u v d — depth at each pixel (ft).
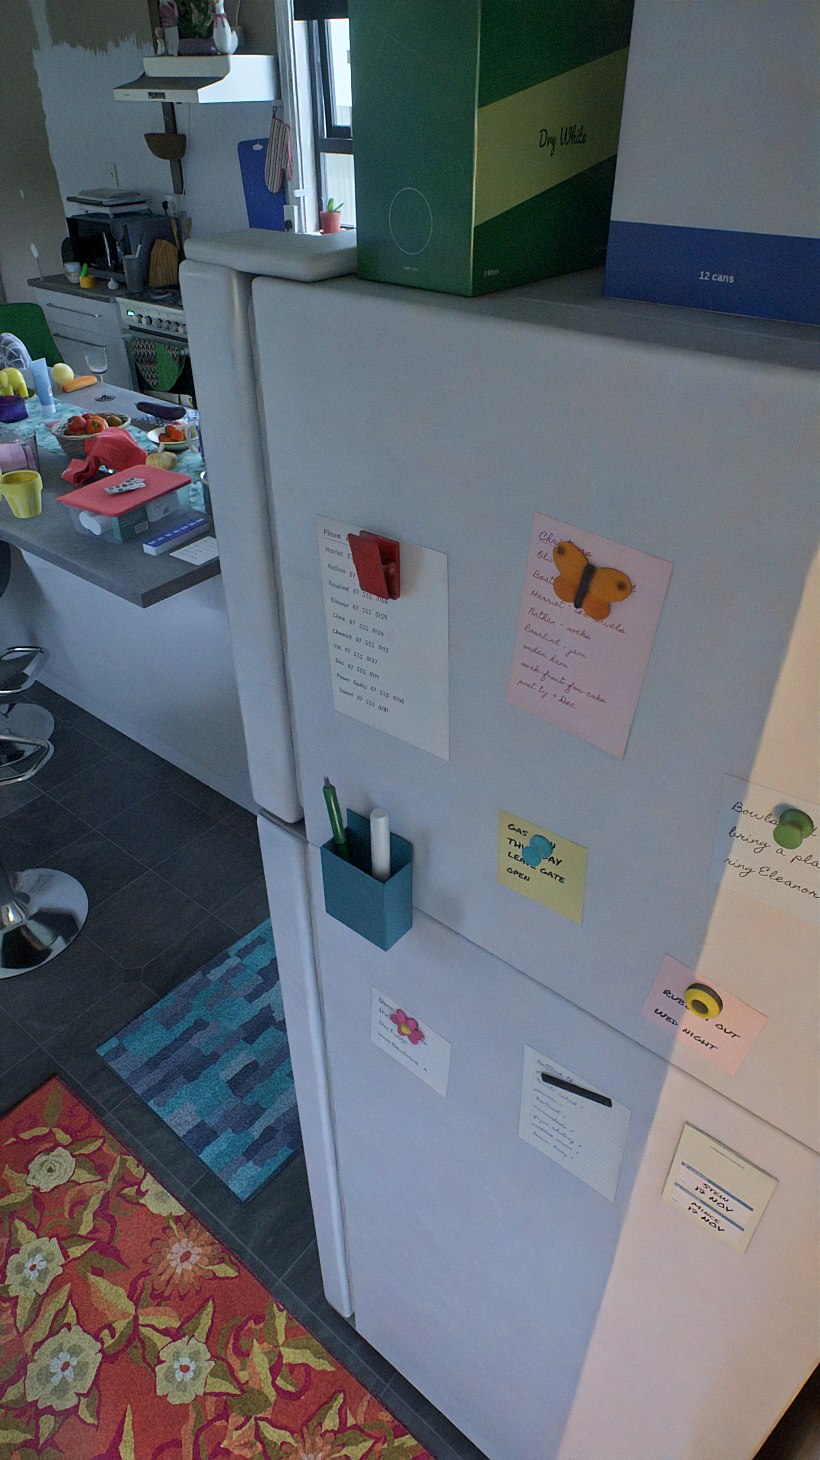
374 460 1.934
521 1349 3.742
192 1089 6.596
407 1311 4.455
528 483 1.709
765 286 1.551
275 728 2.702
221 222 15.519
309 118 13.686
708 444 1.452
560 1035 2.496
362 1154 3.859
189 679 8.598
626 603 1.693
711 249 1.575
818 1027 1.881
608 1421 3.517
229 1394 5.075
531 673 1.930
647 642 1.704
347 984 3.191
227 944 7.712
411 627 2.105
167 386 15.082
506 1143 2.989
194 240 2.010
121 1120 6.426
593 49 1.712
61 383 10.686
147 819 8.999
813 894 1.731
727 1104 2.184
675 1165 2.419
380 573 2.010
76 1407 5.029
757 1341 2.582
